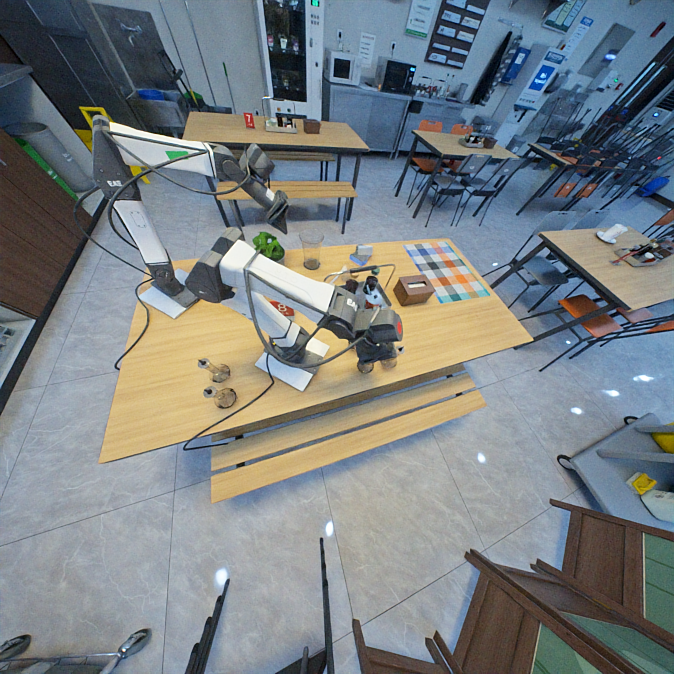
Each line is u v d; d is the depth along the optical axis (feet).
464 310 2.817
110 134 1.122
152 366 1.890
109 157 1.197
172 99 8.363
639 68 12.284
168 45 7.338
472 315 2.788
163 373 1.871
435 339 2.490
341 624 2.705
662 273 4.253
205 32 7.326
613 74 11.698
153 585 2.662
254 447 2.494
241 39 7.684
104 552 2.752
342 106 9.147
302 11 6.769
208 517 3.095
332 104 9.026
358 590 2.896
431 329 2.563
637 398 5.339
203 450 3.535
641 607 2.265
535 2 8.827
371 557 3.101
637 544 2.611
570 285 7.701
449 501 3.613
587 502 3.874
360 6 7.759
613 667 1.601
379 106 9.557
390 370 2.196
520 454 4.195
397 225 8.202
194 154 1.373
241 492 2.252
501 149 7.773
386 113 9.869
